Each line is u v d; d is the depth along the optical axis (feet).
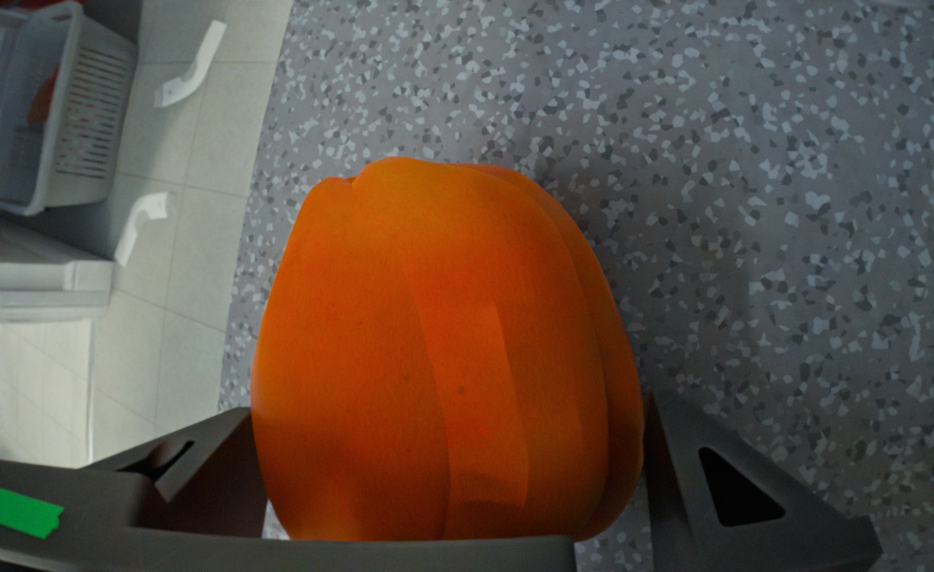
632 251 0.521
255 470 0.397
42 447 5.781
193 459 0.324
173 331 4.824
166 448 0.346
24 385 5.926
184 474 0.305
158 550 0.228
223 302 4.597
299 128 0.653
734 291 0.489
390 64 0.612
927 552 0.414
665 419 0.388
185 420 4.767
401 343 0.335
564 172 0.544
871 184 0.447
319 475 0.338
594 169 0.534
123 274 5.113
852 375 0.450
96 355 5.284
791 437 0.467
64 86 4.360
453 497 0.336
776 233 0.477
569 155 0.542
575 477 0.339
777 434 0.471
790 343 0.470
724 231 0.493
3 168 4.869
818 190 0.464
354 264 0.346
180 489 0.289
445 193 0.360
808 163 0.467
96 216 5.316
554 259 0.357
